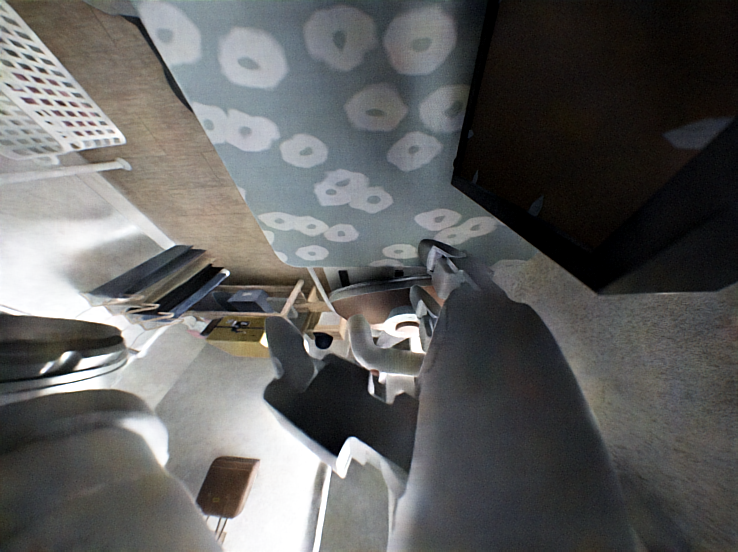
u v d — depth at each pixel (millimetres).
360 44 96
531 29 63
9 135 667
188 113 743
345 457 52
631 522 130
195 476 930
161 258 1061
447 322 57
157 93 696
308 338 1593
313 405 51
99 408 50
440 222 179
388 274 269
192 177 948
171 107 729
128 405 56
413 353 204
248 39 96
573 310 203
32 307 757
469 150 118
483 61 93
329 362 64
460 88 107
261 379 1325
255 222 1154
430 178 148
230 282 1667
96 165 802
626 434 155
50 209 803
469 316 52
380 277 275
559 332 220
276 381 57
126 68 644
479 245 198
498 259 212
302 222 186
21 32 557
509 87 77
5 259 699
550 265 233
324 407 50
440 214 172
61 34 584
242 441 1042
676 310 128
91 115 707
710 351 114
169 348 1291
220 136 131
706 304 115
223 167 906
